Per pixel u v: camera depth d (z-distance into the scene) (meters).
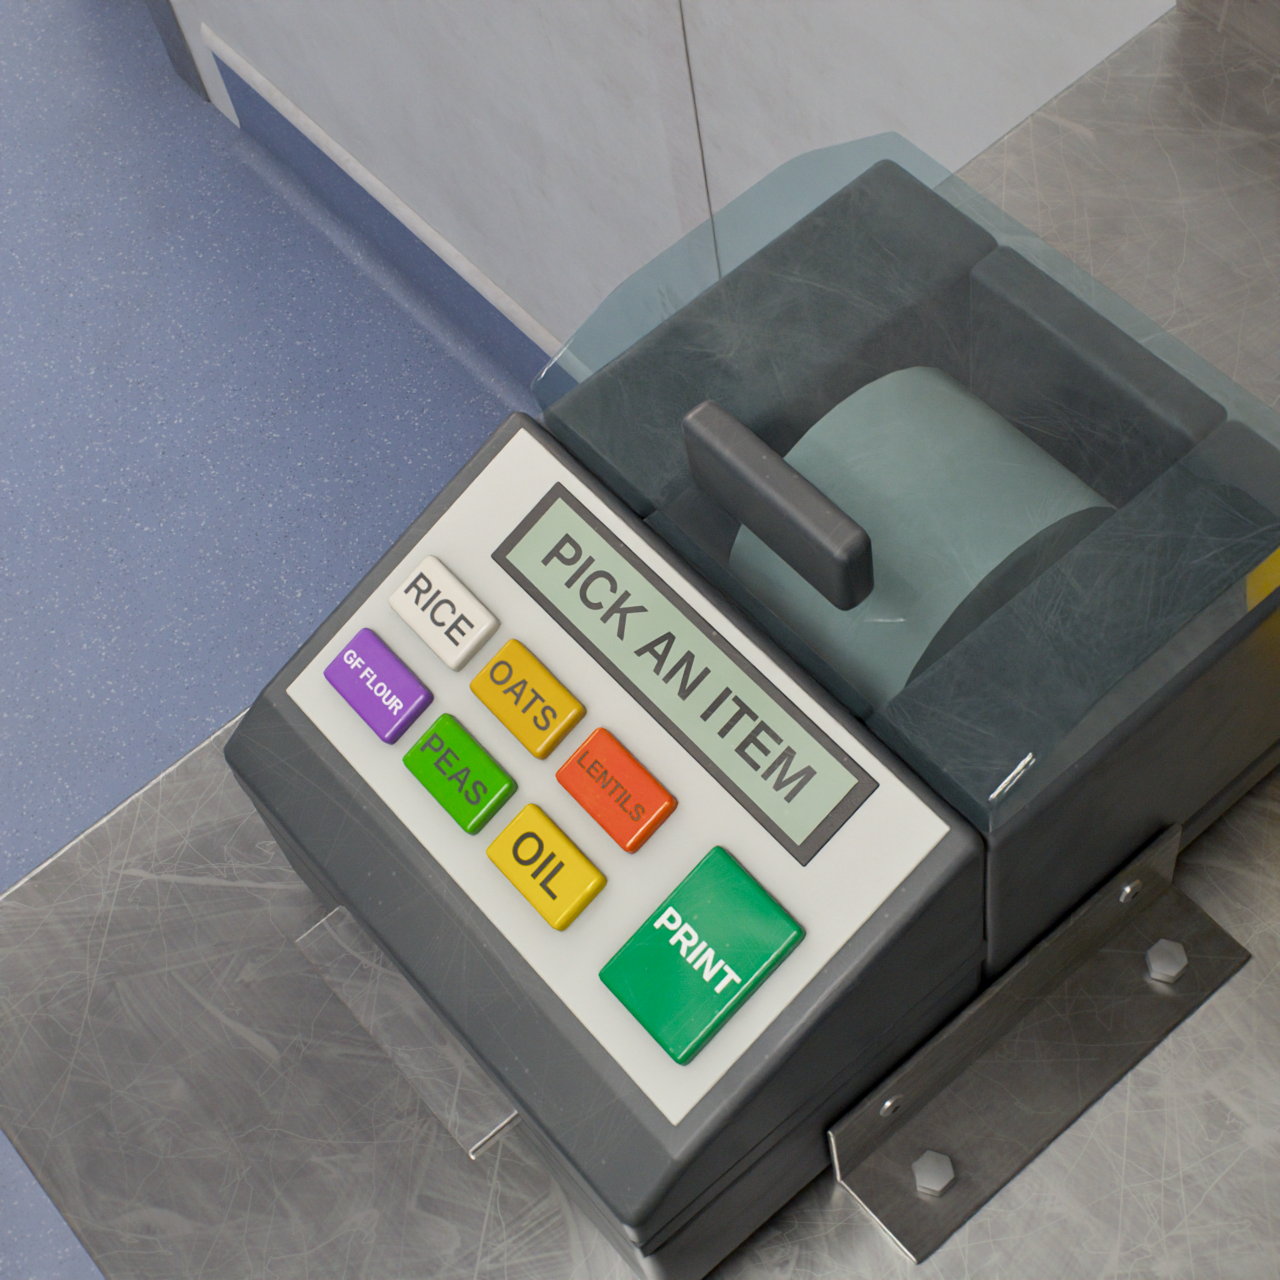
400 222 1.867
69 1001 0.657
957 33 0.998
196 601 1.829
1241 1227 0.580
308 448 1.897
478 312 1.851
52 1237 1.562
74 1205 0.624
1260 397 0.714
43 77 2.176
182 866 0.675
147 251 2.039
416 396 1.912
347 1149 0.622
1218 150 0.770
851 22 1.067
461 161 1.653
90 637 1.824
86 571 1.859
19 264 2.051
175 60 2.123
